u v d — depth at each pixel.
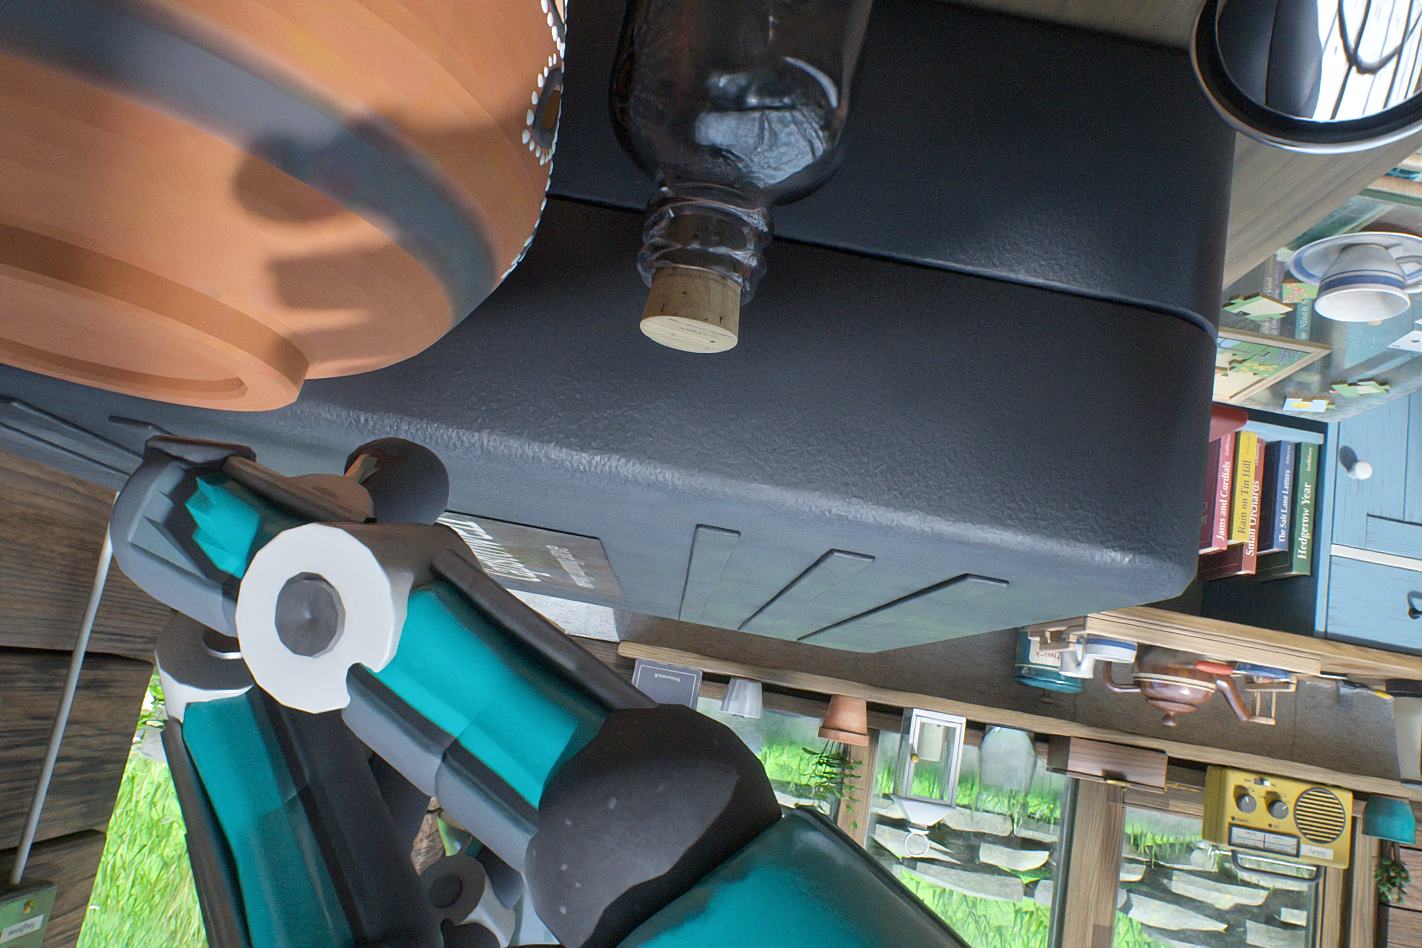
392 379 0.210
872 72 0.228
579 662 0.063
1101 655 1.824
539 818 0.058
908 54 0.229
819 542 0.233
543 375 0.211
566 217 0.218
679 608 0.487
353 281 0.130
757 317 0.216
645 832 0.055
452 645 0.062
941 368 0.216
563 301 0.215
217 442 0.073
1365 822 2.083
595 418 0.210
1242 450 1.903
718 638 2.194
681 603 0.447
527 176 0.143
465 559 0.067
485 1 0.127
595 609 2.192
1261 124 0.188
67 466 0.357
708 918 0.052
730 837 0.056
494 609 0.065
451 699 0.061
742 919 0.052
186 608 0.068
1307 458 1.906
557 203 0.219
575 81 0.224
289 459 0.253
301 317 0.135
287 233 0.120
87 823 0.723
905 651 2.207
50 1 0.099
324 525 0.063
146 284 0.121
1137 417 0.216
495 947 0.106
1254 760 2.040
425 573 0.066
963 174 0.224
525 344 0.212
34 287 0.117
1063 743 2.061
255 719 0.072
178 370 0.157
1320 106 0.178
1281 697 2.227
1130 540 0.211
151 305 0.121
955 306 0.219
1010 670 2.210
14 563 0.593
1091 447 0.214
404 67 0.117
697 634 2.193
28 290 0.118
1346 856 2.028
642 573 0.364
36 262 0.114
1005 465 0.213
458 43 0.123
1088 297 0.223
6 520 0.579
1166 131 0.229
